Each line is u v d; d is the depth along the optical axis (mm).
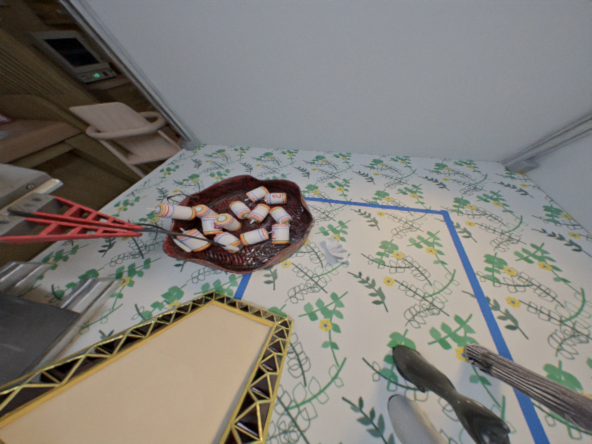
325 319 238
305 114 428
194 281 281
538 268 274
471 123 381
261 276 283
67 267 307
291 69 335
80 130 1000
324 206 385
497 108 343
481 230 326
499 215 349
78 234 139
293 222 352
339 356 212
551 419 173
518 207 361
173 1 269
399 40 271
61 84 745
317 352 215
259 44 305
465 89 320
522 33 243
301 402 187
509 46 257
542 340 214
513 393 186
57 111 881
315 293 262
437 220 346
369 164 489
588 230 314
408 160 496
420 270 279
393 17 248
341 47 290
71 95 797
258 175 474
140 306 259
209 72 367
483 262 284
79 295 239
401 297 254
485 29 245
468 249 301
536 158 414
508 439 111
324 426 175
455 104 348
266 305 253
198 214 310
